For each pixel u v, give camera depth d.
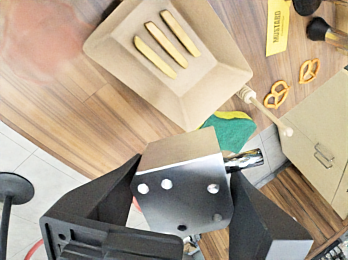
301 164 1.545
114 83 0.245
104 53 0.193
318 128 0.987
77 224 0.076
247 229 0.106
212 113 0.272
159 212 0.137
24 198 1.190
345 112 0.708
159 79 0.262
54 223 0.077
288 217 0.095
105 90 0.246
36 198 1.270
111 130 0.283
